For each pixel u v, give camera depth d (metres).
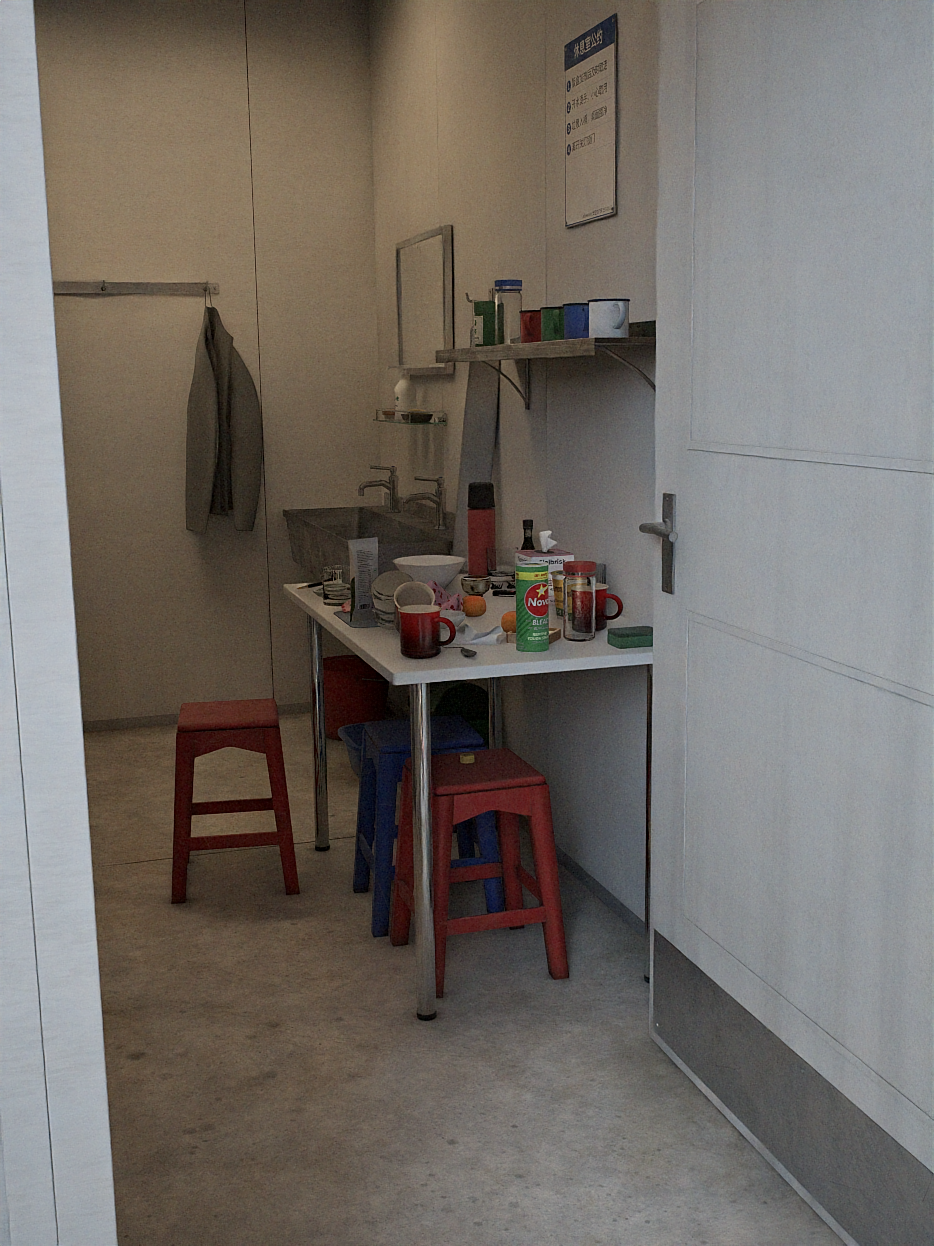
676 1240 2.040
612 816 3.267
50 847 1.010
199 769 4.552
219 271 4.936
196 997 2.868
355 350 5.136
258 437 4.992
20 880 1.007
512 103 3.589
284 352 5.056
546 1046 2.636
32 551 0.971
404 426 4.864
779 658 2.080
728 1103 2.345
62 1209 1.059
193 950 3.105
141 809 4.135
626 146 2.937
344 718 4.855
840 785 1.942
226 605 5.148
